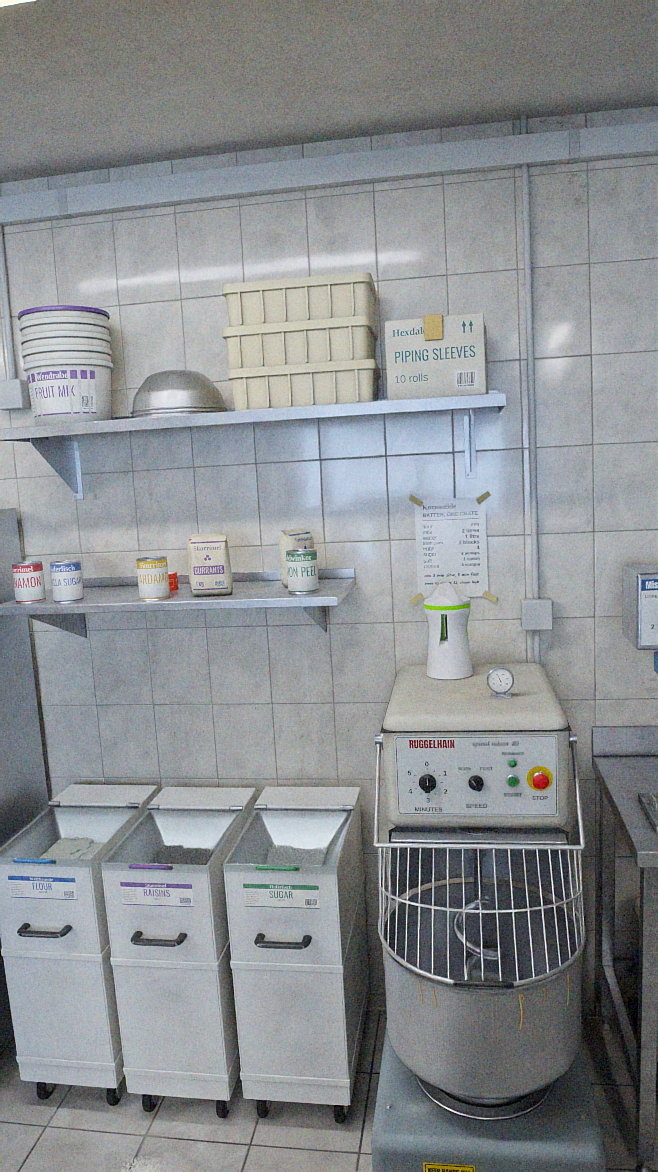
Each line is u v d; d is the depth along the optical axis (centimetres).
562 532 238.2
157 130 218.0
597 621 240.5
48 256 248.9
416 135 227.9
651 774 227.4
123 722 268.2
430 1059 170.5
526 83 201.7
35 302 251.7
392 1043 182.7
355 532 247.4
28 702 261.9
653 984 189.6
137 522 257.5
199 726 264.4
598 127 216.7
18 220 244.6
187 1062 219.2
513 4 165.6
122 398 252.1
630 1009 239.9
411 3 163.7
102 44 172.5
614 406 230.8
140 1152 214.6
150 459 253.6
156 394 221.7
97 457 256.1
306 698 257.5
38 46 171.3
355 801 243.0
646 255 223.6
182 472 252.7
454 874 208.3
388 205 231.9
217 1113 223.1
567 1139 167.5
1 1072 247.4
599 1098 224.6
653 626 204.0
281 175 231.0
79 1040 224.8
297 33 173.1
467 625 246.4
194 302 244.3
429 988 167.9
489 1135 169.9
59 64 179.6
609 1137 210.8
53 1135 221.5
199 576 223.9
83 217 245.5
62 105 199.6
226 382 246.5
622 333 227.6
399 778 193.7
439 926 207.3
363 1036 256.8
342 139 231.1
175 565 257.6
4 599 250.0
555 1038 168.4
